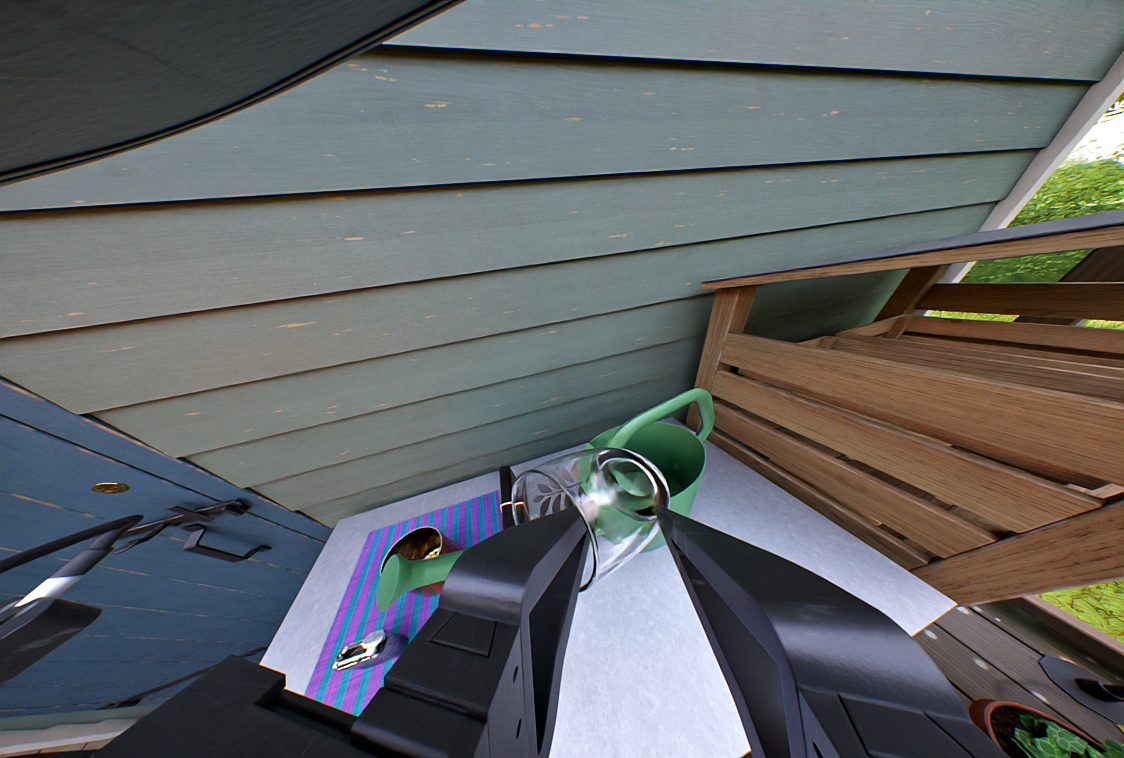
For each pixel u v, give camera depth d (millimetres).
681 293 453
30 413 270
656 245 384
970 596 290
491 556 56
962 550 282
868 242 534
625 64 262
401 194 266
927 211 541
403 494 537
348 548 419
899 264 221
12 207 196
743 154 346
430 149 250
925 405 264
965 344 543
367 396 382
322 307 301
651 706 230
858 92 351
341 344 328
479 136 256
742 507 392
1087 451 196
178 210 226
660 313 471
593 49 244
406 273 304
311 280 280
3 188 191
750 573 50
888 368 279
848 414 336
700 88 293
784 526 358
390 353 353
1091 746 456
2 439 276
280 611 647
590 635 280
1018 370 358
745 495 410
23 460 293
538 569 54
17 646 109
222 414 334
